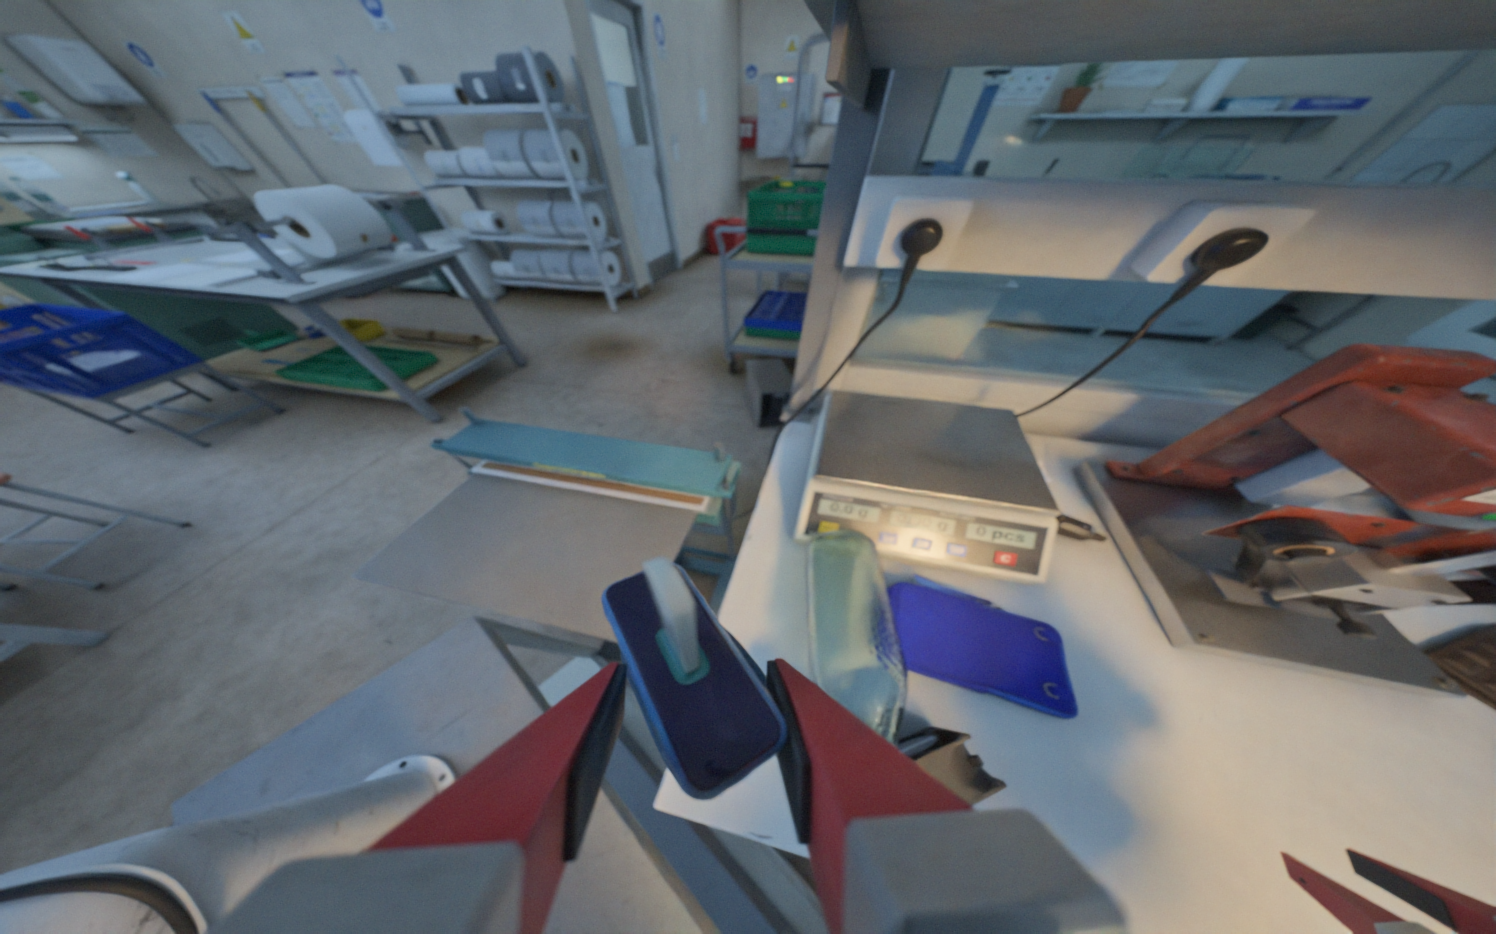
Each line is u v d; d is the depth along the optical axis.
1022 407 0.654
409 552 0.522
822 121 4.502
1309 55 0.275
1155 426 0.628
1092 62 0.298
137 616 1.183
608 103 2.436
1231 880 0.274
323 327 1.436
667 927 0.342
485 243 3.291
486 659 0.517
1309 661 0.363
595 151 2.479
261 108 2.684
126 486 1.621
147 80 2.732
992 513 0.442
